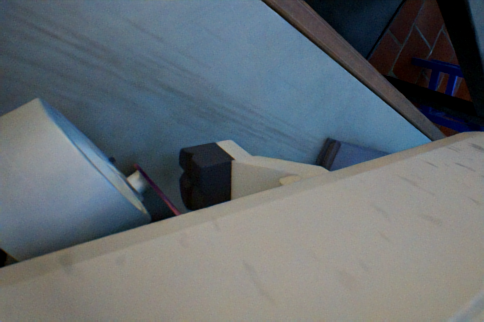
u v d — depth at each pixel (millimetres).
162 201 119
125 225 67
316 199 60
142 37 100
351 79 176
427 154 85
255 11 125
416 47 1766
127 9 96
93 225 62
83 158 61
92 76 94
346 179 68
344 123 182
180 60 110
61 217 58
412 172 74
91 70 93
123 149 105
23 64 83
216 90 123
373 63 1536
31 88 85
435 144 94
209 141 126
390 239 51
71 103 92
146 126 108
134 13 97
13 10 79
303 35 146
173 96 112
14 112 64
